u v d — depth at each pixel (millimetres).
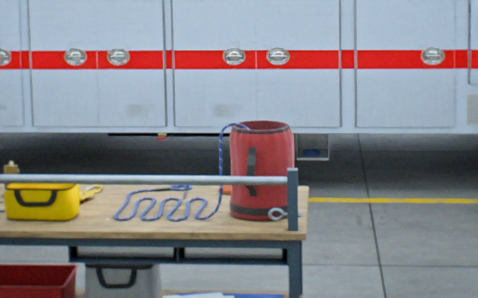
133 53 7511
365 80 7415
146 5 7467
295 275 4233
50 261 6106
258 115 7496
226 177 4221
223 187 4834
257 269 5924
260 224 4310
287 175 4191
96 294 4691
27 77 7599
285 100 7471
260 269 5923
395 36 7367
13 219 4415
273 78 7460
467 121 7408
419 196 7453
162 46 7491
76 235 4248
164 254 4355
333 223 6810
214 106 7511
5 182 4278
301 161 8584
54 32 7535
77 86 7566
